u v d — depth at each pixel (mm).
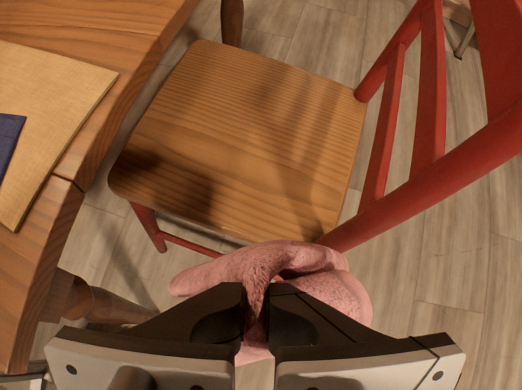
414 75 1324
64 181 243
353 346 68
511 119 166
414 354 63
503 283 985
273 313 114
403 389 61
